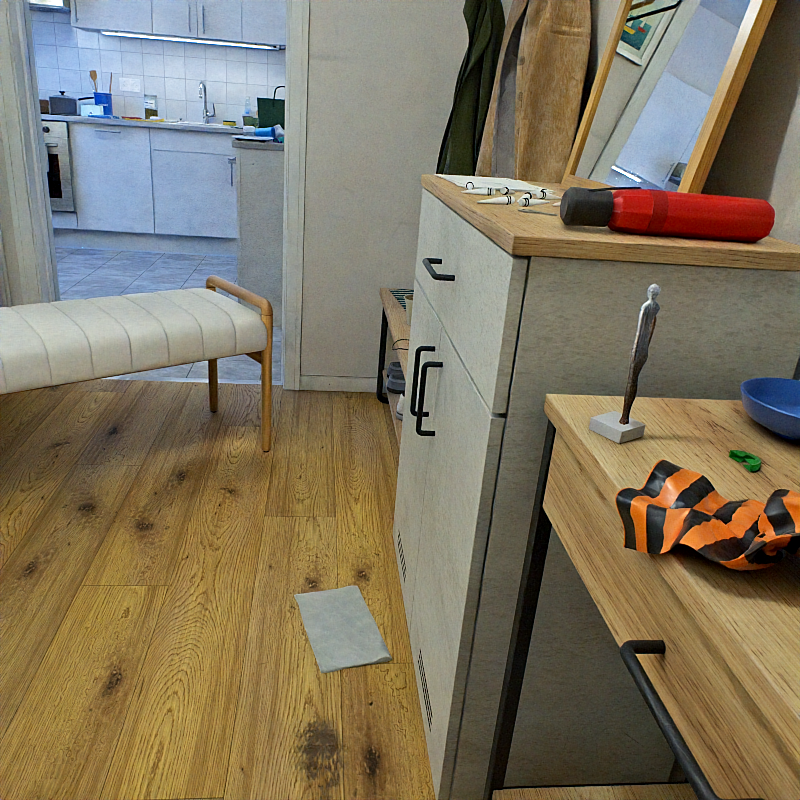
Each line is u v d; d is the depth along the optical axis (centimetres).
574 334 80.5
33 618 151.1
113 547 176.8
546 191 117.2
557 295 78.5
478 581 92.9
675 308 80.4
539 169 156.5
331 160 252.6
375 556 181.5
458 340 104.2
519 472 86.8
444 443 112.5
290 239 260.8
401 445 166.5
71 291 397.2
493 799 95.8
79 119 464.8
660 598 51.6
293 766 121.9
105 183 485.1
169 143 479.1
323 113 246.4
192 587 164.6
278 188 338.7
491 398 83.7
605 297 79.1
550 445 76.2
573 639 98.0
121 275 440.6
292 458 228.6
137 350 189.3
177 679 138.2
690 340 82.1
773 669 38.8
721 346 82.8
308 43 237.0
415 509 141.0
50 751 121.2
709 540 47.1
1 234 247.3
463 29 240.3
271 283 355.9
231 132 476.3
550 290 78.2
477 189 112.8
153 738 125.2
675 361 83.0
